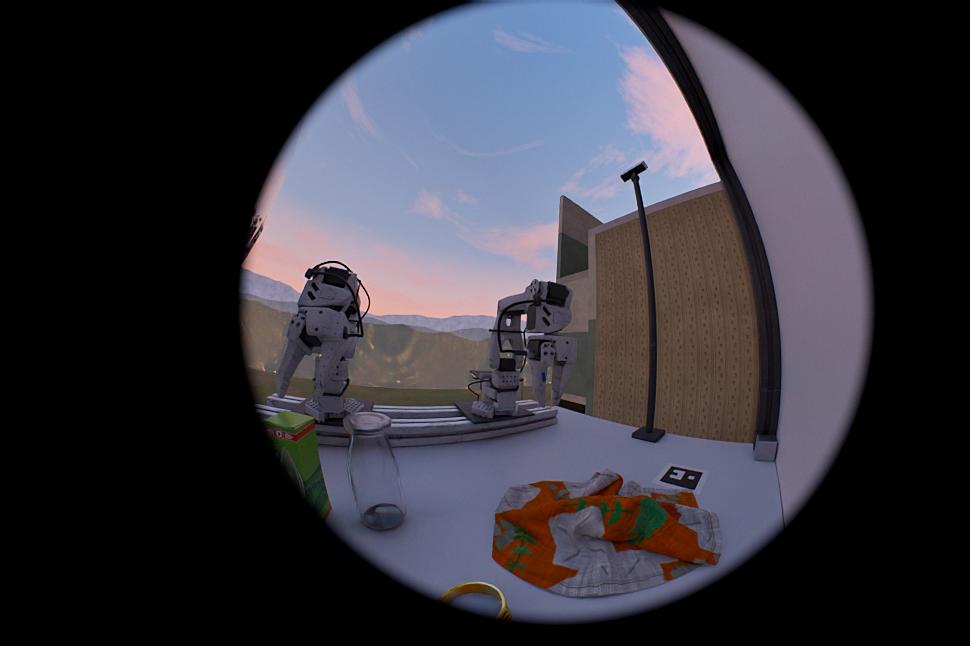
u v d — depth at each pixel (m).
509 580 0.078
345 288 0.191
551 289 0.294
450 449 0.297
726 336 1.493
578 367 4.389
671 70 0.189
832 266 0.068
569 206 6.046
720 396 1.423
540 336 0.265
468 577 0.073
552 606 0.056
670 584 0.062
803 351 0.136
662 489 0.198
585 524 0.132
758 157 0.147
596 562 0.096
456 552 0.097
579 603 0.059
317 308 0.142
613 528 0.124
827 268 0.075
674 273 1.959
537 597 0.064
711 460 0.245
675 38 0.131
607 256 2.647
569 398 4.405
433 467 0.229
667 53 0.161
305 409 0.167
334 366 0.144
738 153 0.226
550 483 0.231
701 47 0.095
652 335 0.435
